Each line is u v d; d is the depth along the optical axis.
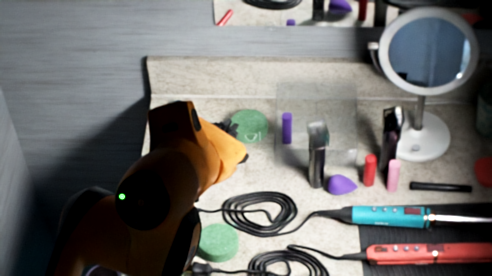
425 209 1.673
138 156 2.164
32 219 2.278
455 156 1.809
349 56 1.864
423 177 1.780
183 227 1.142
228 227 1.701
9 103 2.054
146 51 1.898
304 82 1.904
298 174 1.804
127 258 1.161
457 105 1.897
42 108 2.059
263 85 1.920
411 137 1.820
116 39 1.878
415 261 1.635
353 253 1.651
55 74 1.971
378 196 1.757
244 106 1.932
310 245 1.694
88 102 2.032
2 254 2.055
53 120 2.087
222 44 1.867
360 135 1.860
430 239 1.682
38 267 2.339
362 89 1.906
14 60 1.947
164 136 1.212
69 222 1.168
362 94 1.917
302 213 1.742
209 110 1.931
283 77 1.897
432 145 1.808
